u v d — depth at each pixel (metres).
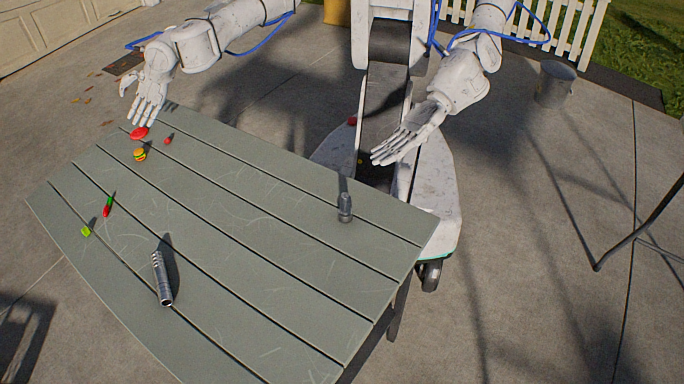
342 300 0.642
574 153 1.866
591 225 1.520
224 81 2.406
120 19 3.671
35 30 2.960
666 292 1.251
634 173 1.759
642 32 3.445
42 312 1.234
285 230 0.750
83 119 2.201
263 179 0.851
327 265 0.692
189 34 0.681
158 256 0.675
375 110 1.004
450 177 1.195
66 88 2.562
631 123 2.096
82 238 0.733
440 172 1.212
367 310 0.628
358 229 0.749
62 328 1.195
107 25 3.582
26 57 2.996
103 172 0.883
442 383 1.102
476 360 1.148
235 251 0.715
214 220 0.769
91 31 3.518
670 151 1.902
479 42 0.716
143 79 0.822
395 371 1.138
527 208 1.600
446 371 1.129
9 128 2.216
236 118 2.097
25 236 1.507
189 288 0.657
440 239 1.103
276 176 0.858
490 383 1.089
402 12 0.885
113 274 0.672
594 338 1.157
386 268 0.686
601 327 1.183
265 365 0.562
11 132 2.175
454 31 2.989
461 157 1.838
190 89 2.358
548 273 1.364
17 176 1.826
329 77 2.392
